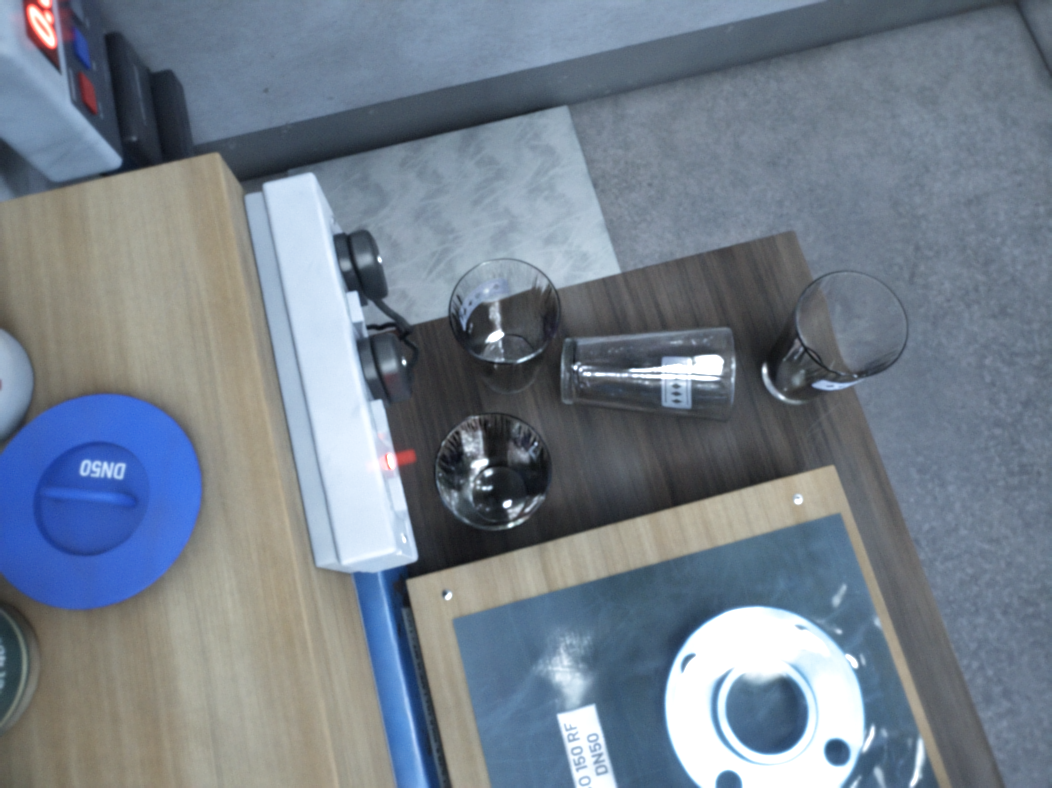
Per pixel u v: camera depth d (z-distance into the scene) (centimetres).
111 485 37.9
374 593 67.6
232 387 40.2
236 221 43.5
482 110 176.6
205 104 152.2
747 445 77.4
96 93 84.5
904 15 184.4
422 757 64.6
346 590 47.3
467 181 169.0
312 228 45.6
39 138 79.5
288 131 166.0
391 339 45.9
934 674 72.2
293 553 38.2
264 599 37.7
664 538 68.0
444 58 157.5
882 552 74.9
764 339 80.1
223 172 43.4
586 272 164.0
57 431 38.1
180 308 41.3
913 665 72.4
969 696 71.8
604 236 166.0
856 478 76.6
